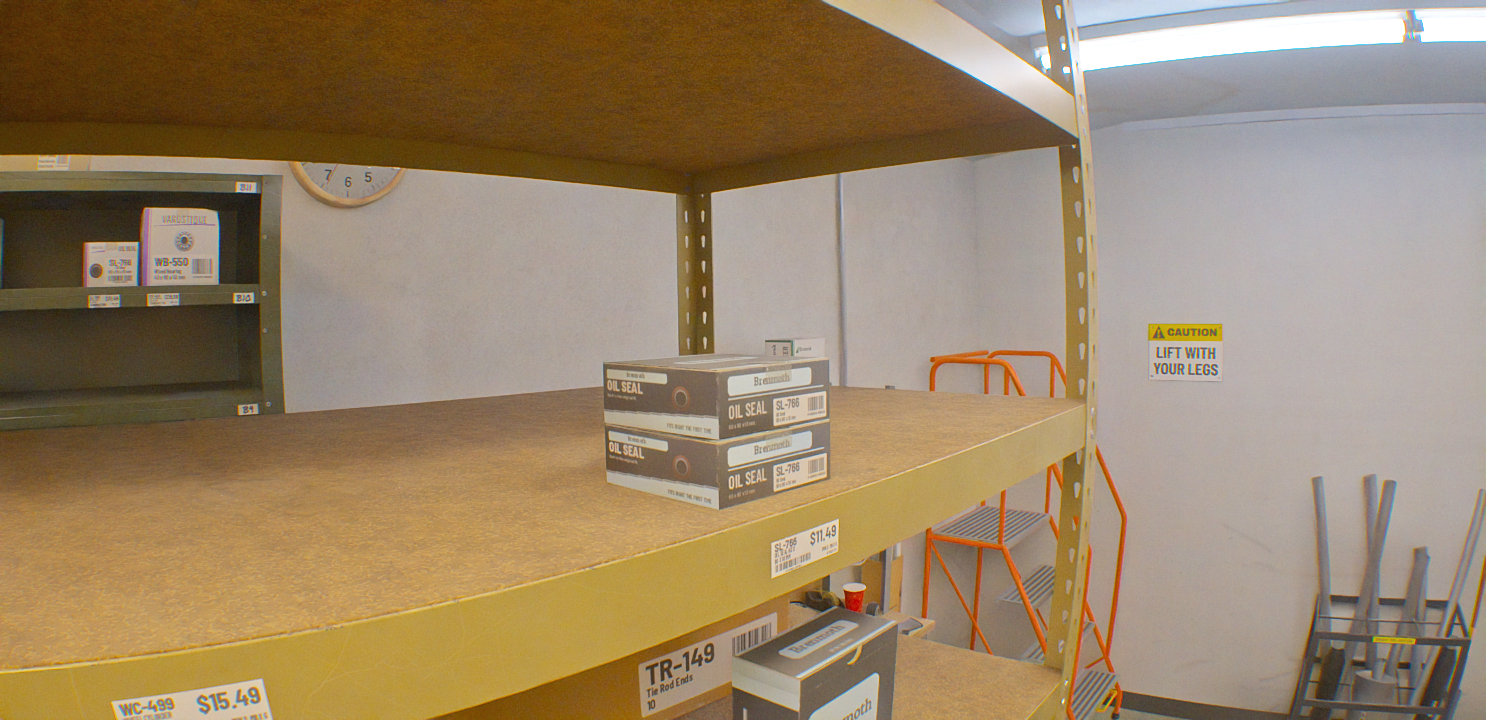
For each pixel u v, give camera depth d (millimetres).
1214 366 2800
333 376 1515
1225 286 2760
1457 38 1182
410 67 579
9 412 766
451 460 511
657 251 2176
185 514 325
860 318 2889
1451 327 1990
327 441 571
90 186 865
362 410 773
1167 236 2944
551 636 281
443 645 248
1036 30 2032
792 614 1014
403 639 236
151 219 962
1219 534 2765
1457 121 1891
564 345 1955
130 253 935
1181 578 2883
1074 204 762
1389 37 1341
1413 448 2116
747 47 583
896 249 3075
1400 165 2125
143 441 518
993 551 3584
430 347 1686
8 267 975
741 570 358
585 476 467
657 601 320
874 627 499
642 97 725
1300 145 2460
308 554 287
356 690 222
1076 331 767
